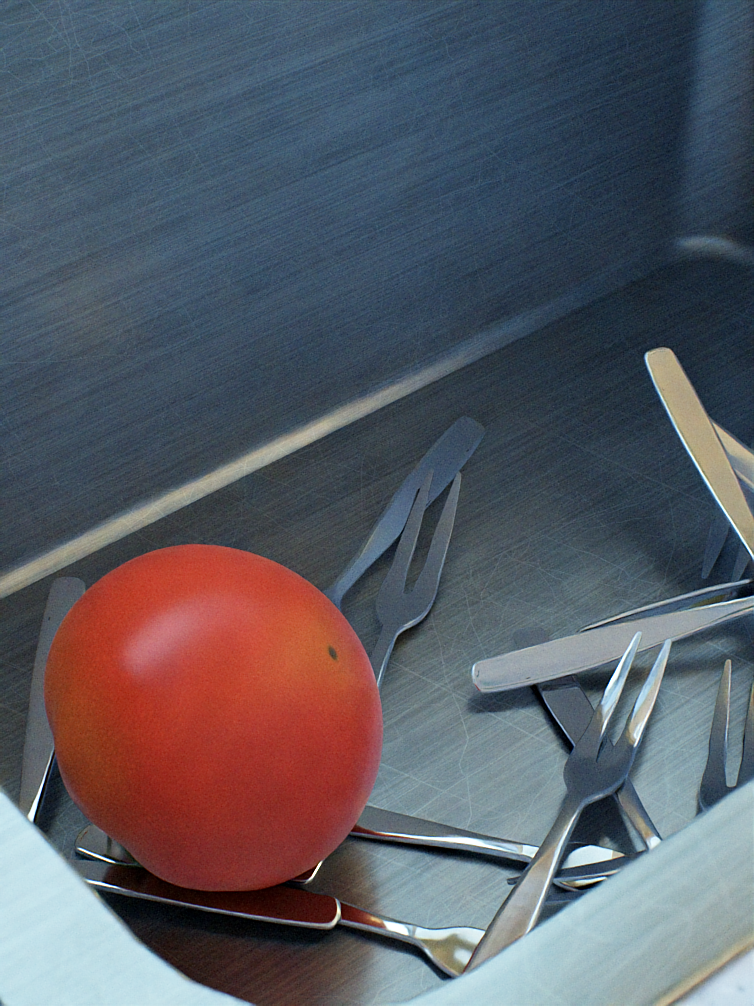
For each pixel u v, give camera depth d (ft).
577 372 2.124
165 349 1.869
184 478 1.975
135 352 1.846
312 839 1.508
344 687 1.509
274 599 1.510
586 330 2.178
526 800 1.693
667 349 1.942
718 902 0.709
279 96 1.793
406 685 1.792
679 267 2.266
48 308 1.752
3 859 0.723
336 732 1.493
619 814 1.681
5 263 1.694
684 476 2.000
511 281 2.140
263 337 1.944
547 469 2.008
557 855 1.585
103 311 1.795
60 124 1.654
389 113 1.892
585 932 0.700
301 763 1.472
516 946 0.695
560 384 2.108
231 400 1.962
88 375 1.824
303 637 1.499
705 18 2.105
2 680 1.795
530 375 2.120
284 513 1.960
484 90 1.958
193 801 1.453
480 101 1.963
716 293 2.230
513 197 2.070
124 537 1.935
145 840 1.481
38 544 1.896
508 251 2.111
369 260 1.982
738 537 1.839
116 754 1.459
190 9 1.676
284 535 1.937
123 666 1.466
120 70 1.664
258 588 1.513
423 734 1.749
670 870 0.720
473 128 1.977
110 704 1.462
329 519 1.954
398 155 1.930
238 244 1.858
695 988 0.689
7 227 1.675
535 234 2.124
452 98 1.936
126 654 1.470
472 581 1.890
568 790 1.649
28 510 1.864
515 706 1.773
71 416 1.837
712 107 2.180
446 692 1.786
